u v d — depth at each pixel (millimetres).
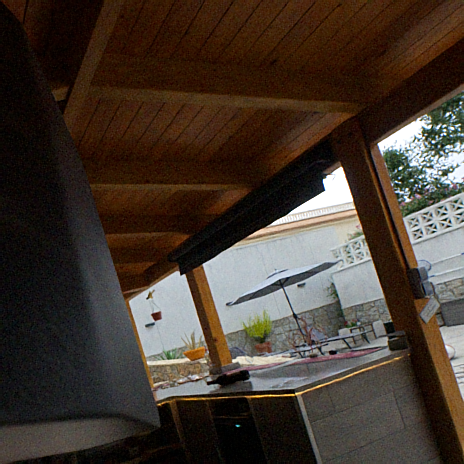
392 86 2246
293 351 10648
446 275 9657
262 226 2994
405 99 2070
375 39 1949
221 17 1713
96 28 1468
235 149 2748
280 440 2285
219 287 13782
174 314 13233
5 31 61
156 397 3443
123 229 3553
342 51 1997
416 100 2029
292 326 13981
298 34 1856
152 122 2342
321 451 2096
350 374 2163
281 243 14654
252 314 13985
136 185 2718
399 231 2278
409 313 2269
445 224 9467
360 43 1961
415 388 2304
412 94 2038
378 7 1770
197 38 1802
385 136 2232
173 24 1715
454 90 1899
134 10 1626
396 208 2294
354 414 2176
